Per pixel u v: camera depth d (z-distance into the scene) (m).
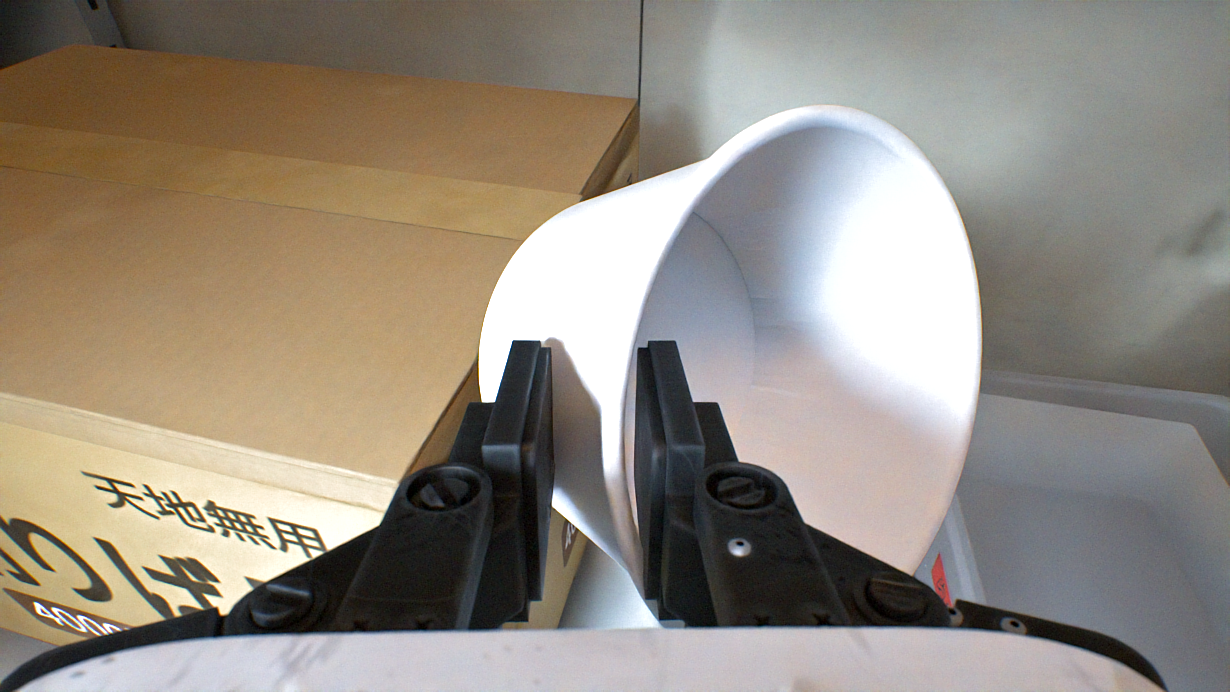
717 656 0.052
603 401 0.103
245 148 0.386
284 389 0.236
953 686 0.050
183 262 0.296
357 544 0.082
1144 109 0.554
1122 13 0.515
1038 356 0.733
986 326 0.723
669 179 0.131
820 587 0.069
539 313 0.139
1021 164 0.605
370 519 0.220
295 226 0.320
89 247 0.305
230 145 0.389
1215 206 0.592
